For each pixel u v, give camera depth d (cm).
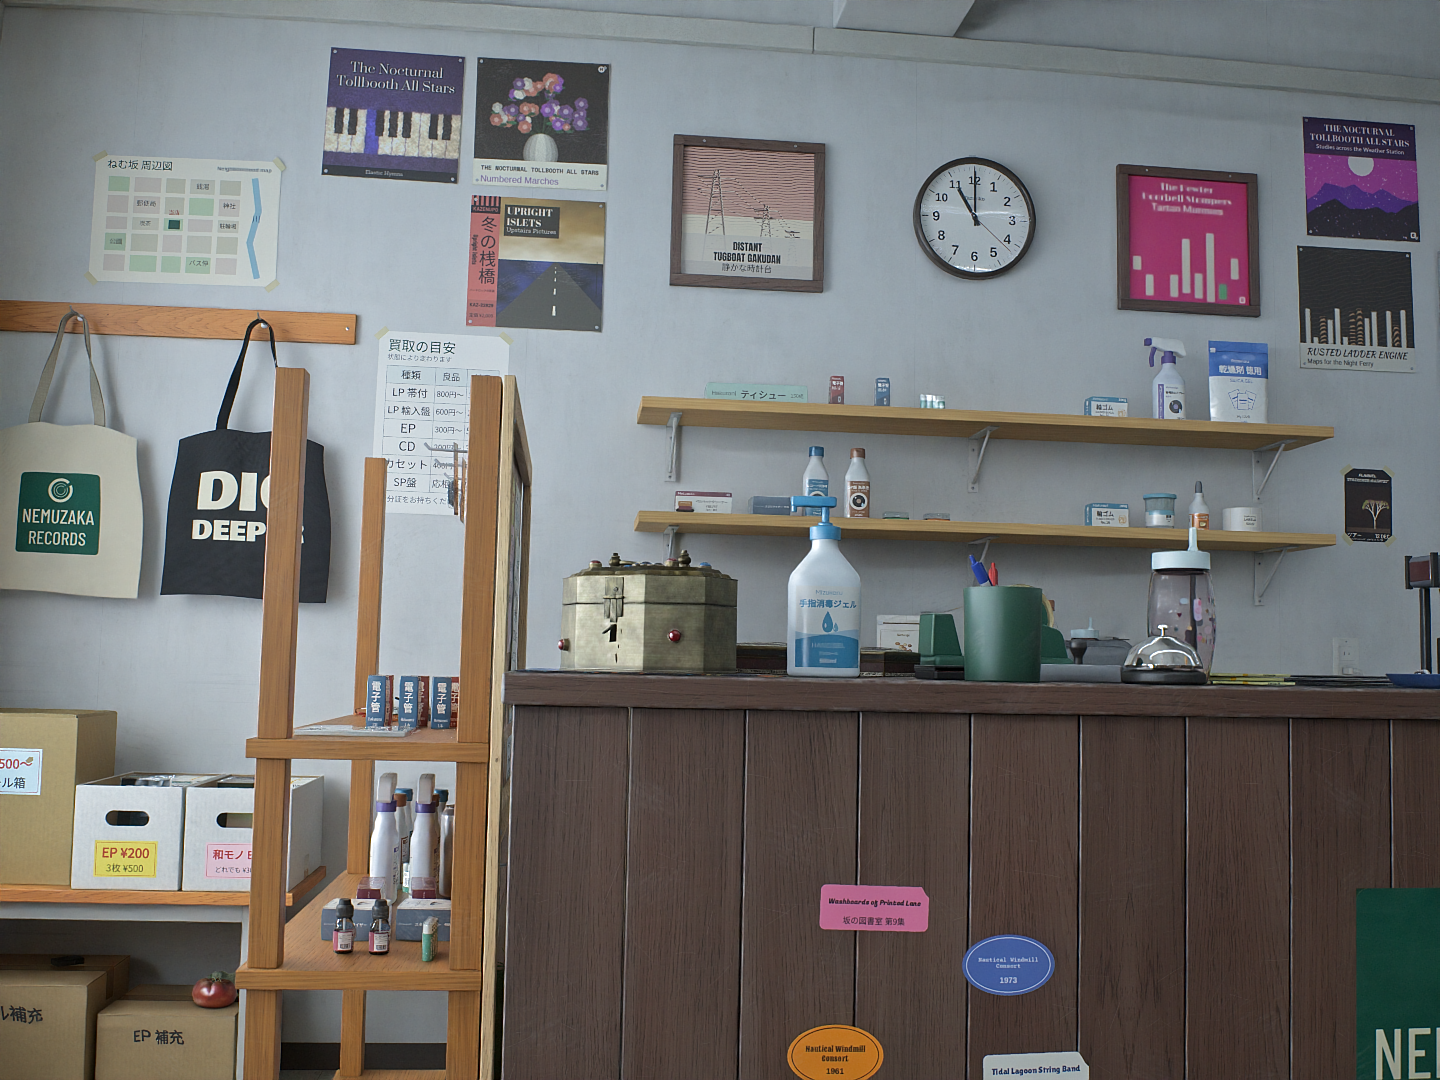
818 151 334.3
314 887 308.5
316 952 192.7
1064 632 332.6
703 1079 129.6
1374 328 348.2
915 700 133.3
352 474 317.4
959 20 332.3
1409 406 347.8
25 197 314.7
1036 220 341.0
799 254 332.8
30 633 306.5
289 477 187.5
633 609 136.6
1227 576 338.4
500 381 191.0
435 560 317.8
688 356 328.4
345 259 321.5
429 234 324.2
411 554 317.3
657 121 332.6
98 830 267.7
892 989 132.3
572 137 329.6
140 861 268.0
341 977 181.6
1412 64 356.5
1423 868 139.2
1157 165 345.9
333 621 314.1
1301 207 349.3
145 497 311.9
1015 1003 133.4
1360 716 138.2
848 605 149.5
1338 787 138.9
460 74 327.9
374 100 325.1
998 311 337.9
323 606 314.1
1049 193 342.0
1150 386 340.5
